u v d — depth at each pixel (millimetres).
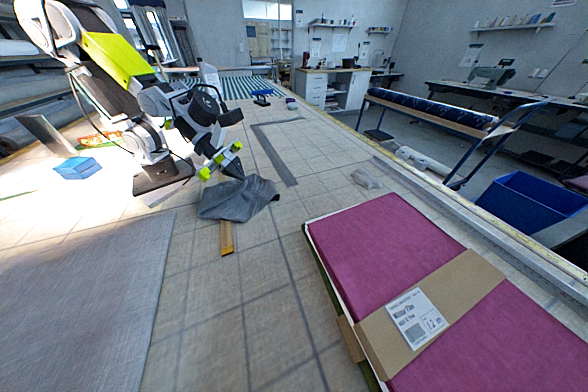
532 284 295
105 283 287
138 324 242
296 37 3139
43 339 233
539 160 2156
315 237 288
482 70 2448
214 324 251
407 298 215
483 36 2608
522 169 2201
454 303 212
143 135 396
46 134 562
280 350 230
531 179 1325
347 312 228
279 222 398
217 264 320
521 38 2287
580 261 1014
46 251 333
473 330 194
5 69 1876
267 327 248
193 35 2623
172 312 262
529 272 307
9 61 1591
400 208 341
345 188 495
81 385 197
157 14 5310
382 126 3388
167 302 272
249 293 283
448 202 452
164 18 5407
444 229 384
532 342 186
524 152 2471
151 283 285
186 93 357
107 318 245
